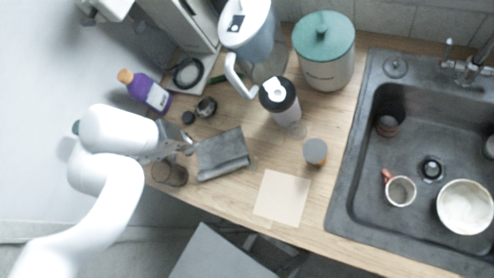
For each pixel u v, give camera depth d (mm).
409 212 718
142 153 498
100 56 700
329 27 597
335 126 691
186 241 1366
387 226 729
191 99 867
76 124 628
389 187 750
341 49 575
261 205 697
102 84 730
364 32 734
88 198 773
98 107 406
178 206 1230
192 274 870
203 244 888
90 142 399
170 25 762
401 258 555
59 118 636
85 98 692
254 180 724
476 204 644
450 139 730
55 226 670
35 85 562
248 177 732
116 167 381
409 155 760
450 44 514
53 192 662
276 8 780
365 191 777
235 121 791
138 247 1034
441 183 708
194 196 769
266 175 715
